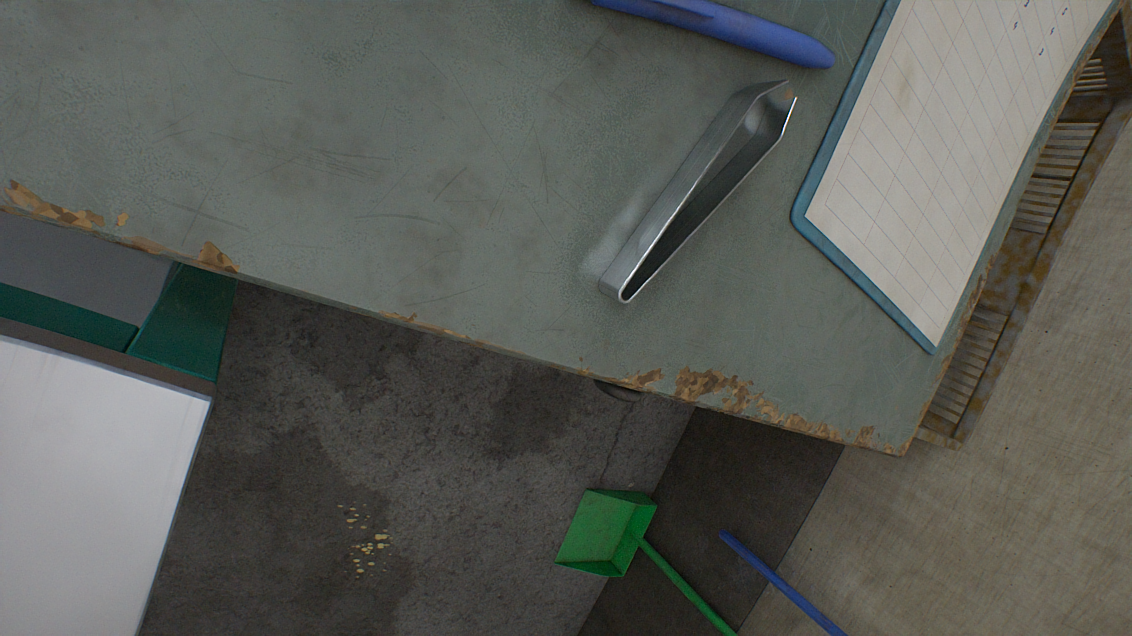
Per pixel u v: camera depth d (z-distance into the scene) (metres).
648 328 0.235
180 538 0.916
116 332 0.191
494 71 0.169
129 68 0.123
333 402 0.980
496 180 0.182
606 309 0.221
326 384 0.963
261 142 0.145
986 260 0.378
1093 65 0.663
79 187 0.126
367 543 1.113
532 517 1.302
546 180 0.191
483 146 0.176
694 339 0.250
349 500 1.061
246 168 0.145
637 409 1.339
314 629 1.123
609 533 1.447
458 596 1.283
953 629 0.807
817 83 0.234
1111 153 0.786
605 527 1.431
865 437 0.366
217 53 0.131
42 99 0.117
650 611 1.363
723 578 1.219
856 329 0.313
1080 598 0.693
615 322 0.226
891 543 0.936
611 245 0.212
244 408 0.904
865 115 0.252
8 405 0.153
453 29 0.158
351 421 1.009
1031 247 0.761
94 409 0.166
